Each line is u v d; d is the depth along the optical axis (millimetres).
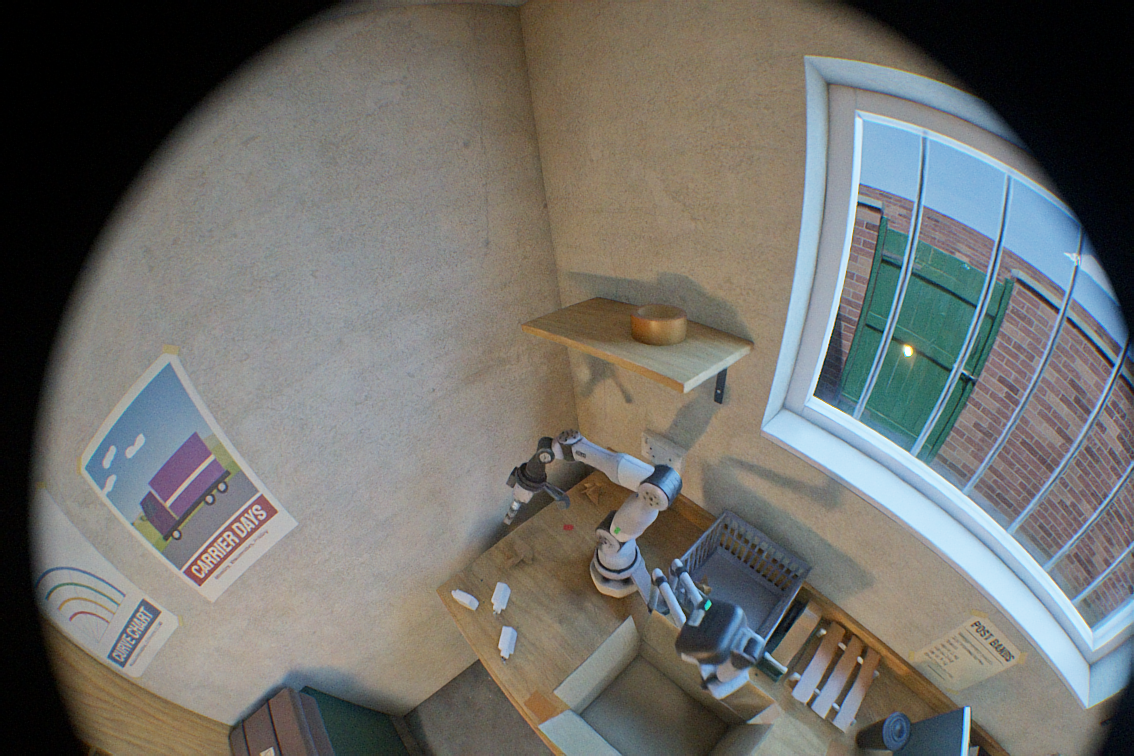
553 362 1013
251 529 572
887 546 535
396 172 394
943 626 463
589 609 890
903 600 546
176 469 357
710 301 566
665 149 382
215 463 439
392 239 495
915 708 548
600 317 665
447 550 1133
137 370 196
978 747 329
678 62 214
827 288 460
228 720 630
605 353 549
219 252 238
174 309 218
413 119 320
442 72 256
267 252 321
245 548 573
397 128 317
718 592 877
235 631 607
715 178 374
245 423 467
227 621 577
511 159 520
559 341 625
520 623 879
